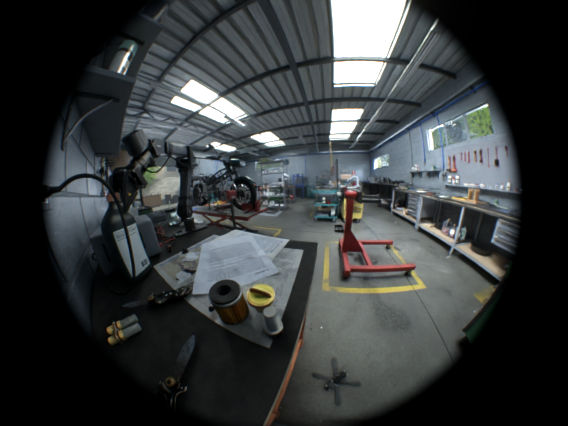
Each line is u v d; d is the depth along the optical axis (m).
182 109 2.103
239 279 0.248
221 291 0.154
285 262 0.318
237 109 2.910
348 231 1.352
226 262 0.311
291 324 0.140
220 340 0.101
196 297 0.175
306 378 0.262
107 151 0.309
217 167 7.174
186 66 0.980
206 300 0.174
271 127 4.264
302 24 0.612
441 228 1.174
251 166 8.917
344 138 5.412
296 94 2.309
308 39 0.853
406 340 0.274
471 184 0.620
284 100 2.567
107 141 0.240
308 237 2.285
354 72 1.437
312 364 0.350
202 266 0.280
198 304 0.160
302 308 0.170
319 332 0.585
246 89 2.008
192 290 0.186
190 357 0.060
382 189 4.745
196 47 0.716
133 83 0.109
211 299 0.124
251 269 0.287
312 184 7.580
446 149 1.124
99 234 0.113
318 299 0.913
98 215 0.278
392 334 0.375
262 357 0.084
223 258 0.330
